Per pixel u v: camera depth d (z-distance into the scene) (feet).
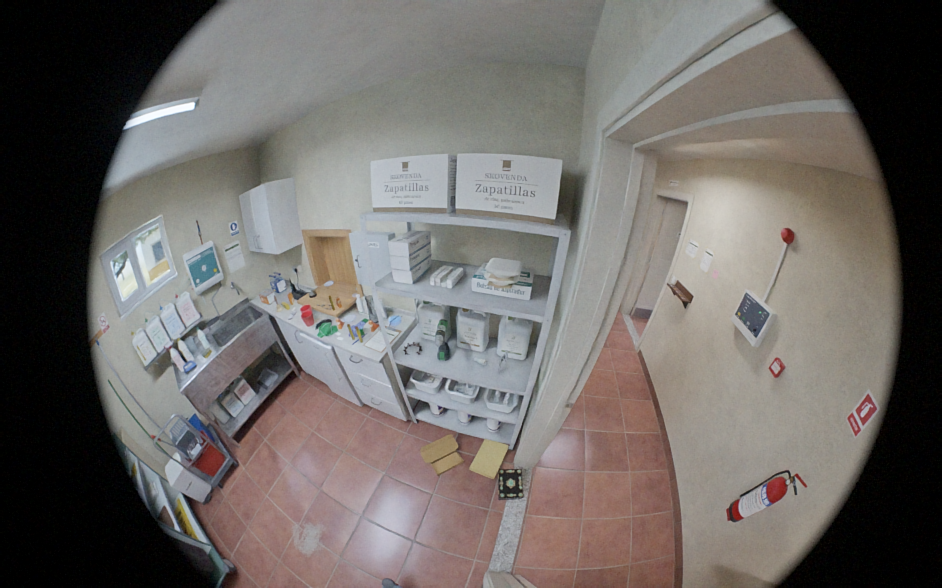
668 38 0.267
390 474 4.212
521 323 4.296
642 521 2.978
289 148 3.741
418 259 3.583
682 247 6.258
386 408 5.296
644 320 11.066
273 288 5.560
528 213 2.545
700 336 4.800
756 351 2.603
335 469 3.884
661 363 6.638
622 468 4.495
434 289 3.430
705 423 3.558
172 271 1.903
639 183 1.538
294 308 5.111
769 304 2.407
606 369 7.962
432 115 3.076
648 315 11.073
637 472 4.294
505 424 5.515
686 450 3.811
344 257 5.721
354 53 1.530
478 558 2.621
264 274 5.632
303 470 3.488
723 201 3.912
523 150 3.151
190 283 2.583
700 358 4.589
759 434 1.787
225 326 3.905
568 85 2.414
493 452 5.023
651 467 4.326
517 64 2.369
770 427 1.586
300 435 4.354
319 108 3.118
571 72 2.272
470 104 2.887
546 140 2.988
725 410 3.047
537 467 4.781
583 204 2.432
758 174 2.358
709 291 4.660
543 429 3.603
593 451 5.096
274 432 4.050
